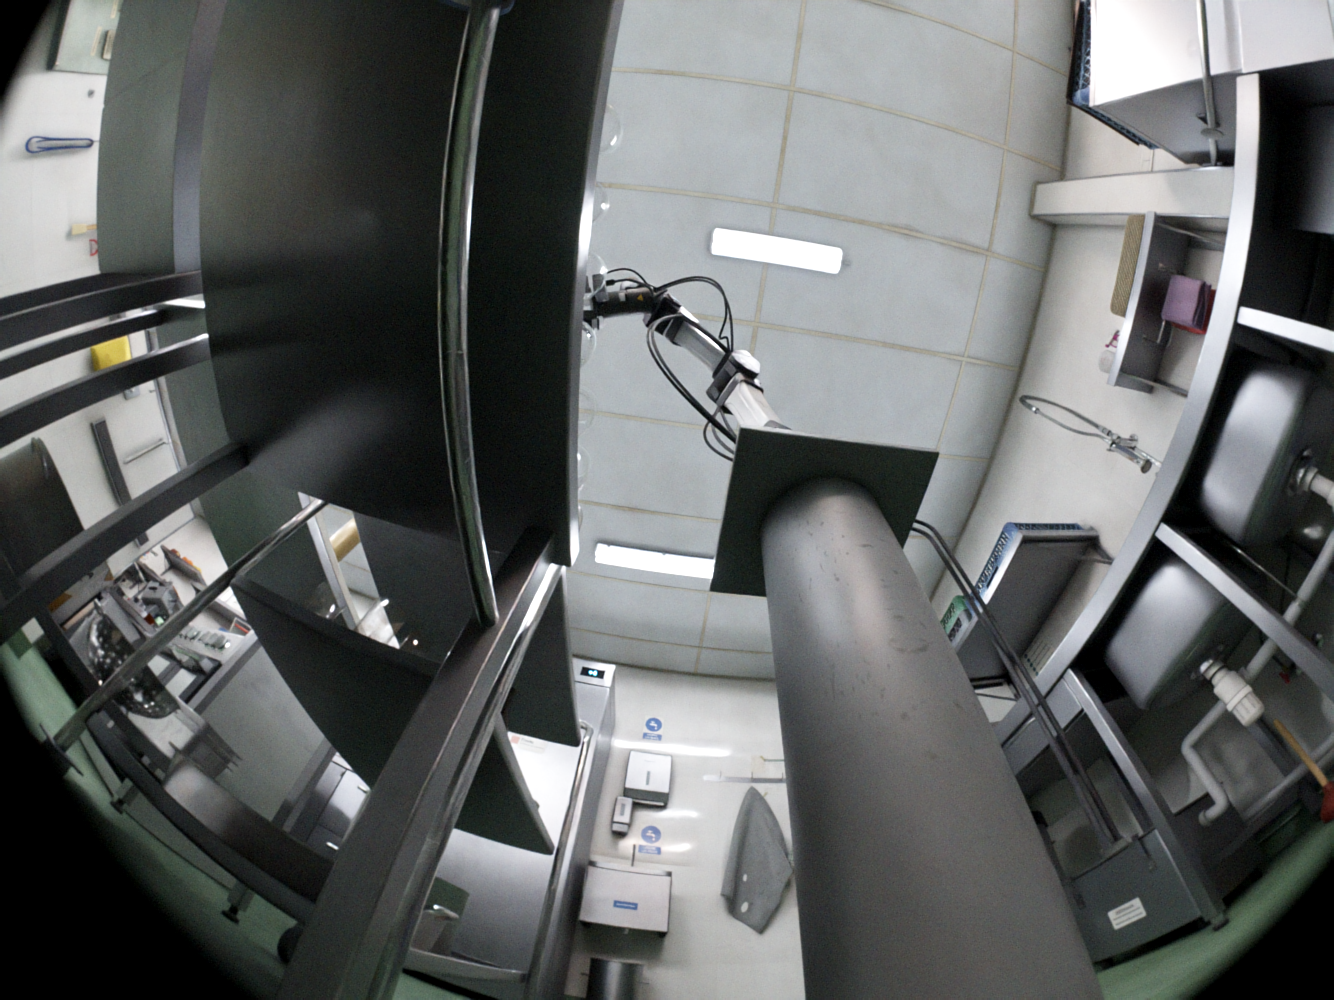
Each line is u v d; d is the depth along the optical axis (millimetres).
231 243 399
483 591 348
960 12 1721
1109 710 837
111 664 230
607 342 2336
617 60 1870
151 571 1843
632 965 978
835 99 1926
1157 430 1335
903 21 1766
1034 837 125
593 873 1390
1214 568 578
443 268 258
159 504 324
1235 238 582
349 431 486
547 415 474
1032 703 267
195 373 637
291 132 359
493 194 399
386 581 792
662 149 2023
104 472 741
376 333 444
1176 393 1192
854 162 2029
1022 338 2297
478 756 344
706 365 901
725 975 1076
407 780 200
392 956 117
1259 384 574
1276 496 515
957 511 2668
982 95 1874
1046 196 1923
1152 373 1360
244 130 349
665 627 2997
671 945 1226
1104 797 980
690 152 2028
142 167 341
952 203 2075
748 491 487
